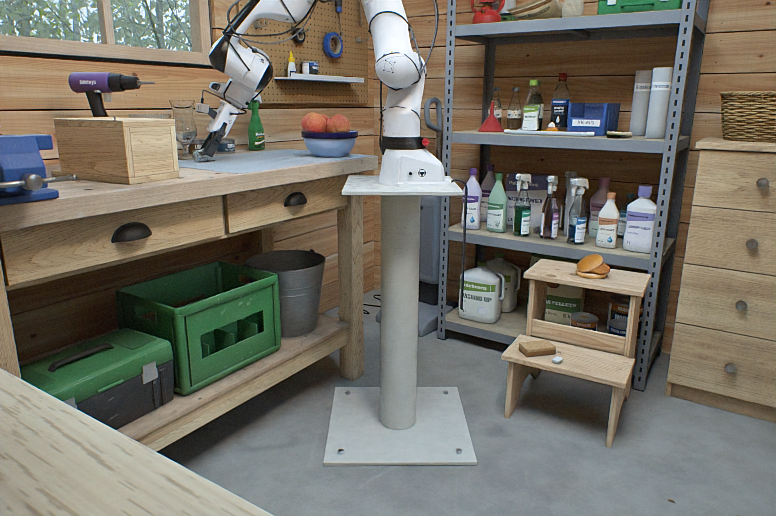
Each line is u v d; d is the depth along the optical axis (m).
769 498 1.588
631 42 2.315
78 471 0.115
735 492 1.611
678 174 2.318
